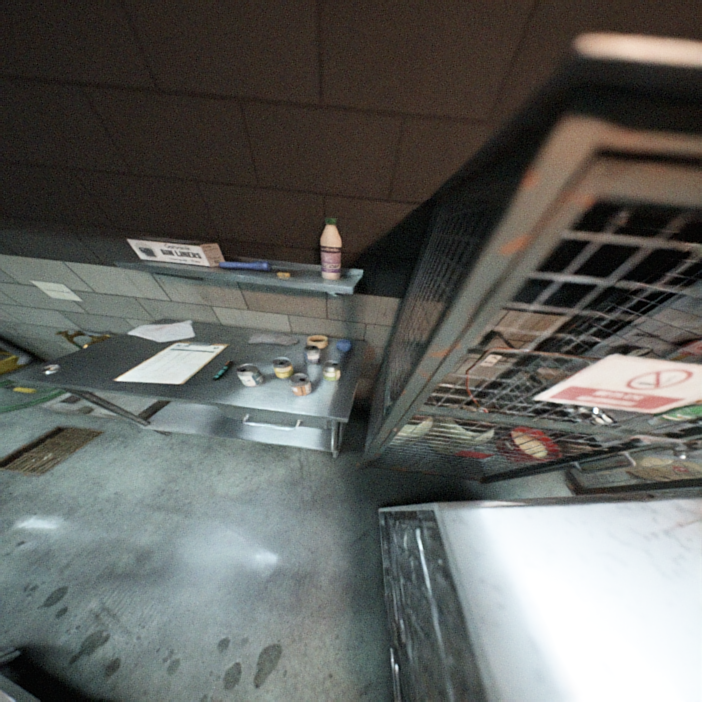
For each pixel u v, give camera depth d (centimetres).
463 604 33.5
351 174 57.6
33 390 143.9
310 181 59.8
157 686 60.6
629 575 32.6
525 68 41.8
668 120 13.4
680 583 32.3
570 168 15.2
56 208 73.1
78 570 78.0
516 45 40.0
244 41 42.7
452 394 146.6
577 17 37.2
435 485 115.7
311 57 43.4
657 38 38.0
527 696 24.8
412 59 42.3
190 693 60.2
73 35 44.2
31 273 98.0
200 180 62.3
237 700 59.9
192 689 60.7
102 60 46.5
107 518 91.4
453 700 36.2
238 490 105.1
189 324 108.8
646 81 11.7
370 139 51.9
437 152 52.5
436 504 45.3
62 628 67.3
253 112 50.3
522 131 18.4
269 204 65.4
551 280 75.3
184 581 78.0
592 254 67.2
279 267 81.0
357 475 116.6
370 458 96.7
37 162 62.9
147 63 46.1
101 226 76.6
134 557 82.1
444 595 40.3
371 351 118.0
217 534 90.1
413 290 79.6
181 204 68.0
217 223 71.5
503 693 25.8
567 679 24.4
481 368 120.0
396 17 39.0
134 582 76.8
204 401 66.6
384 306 92.1
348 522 97.9
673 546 36.3
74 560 80.1
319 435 116.3
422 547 51.4
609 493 103.8
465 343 31.0
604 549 35.1
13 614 68.7
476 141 50.3
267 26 41.1
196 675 62.6
